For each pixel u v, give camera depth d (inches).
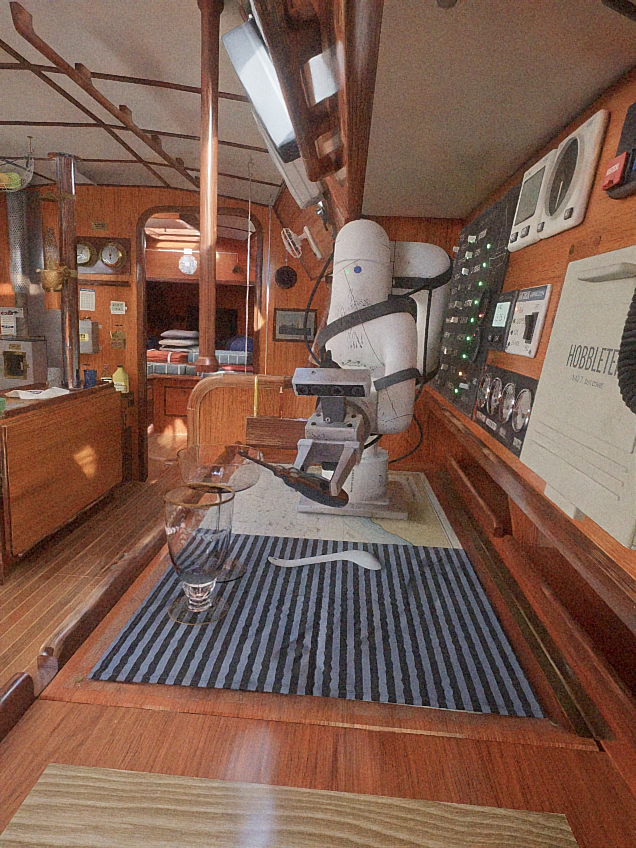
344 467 23.47
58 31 60.24
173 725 17.94
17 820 14.33
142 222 137.99
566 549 17.08
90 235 139.80
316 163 38.99
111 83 73.43
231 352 216.35
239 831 14.32
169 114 82.58
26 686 18.32
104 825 14.31
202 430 54.73
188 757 16.68
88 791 15.29
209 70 48.33
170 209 136.93
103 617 24.09
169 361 208.52
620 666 22.25
